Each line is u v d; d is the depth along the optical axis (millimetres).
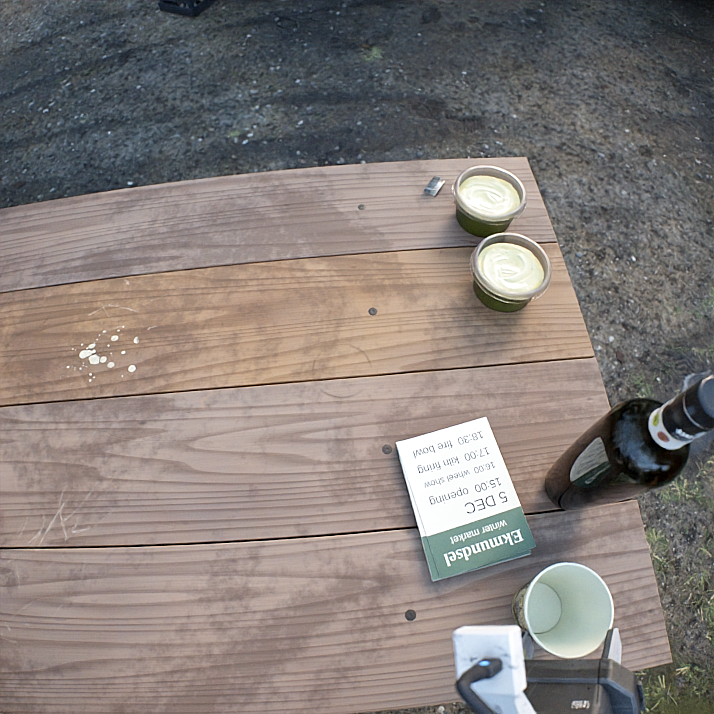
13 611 473
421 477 520
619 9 2276
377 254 653
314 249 659
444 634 465
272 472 536
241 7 2278
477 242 659
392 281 635
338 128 1846
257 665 455
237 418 562
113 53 2149
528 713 261
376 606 477
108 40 2207
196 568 495
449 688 443
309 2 2278
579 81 1982
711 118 1899
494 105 1900
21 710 432
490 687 251
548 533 502
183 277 645
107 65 2107
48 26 2320
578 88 1959
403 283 633
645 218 1648
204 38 2161
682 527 1211
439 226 672
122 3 2372
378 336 602
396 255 652
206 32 2185
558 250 653
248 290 634
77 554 500
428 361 587
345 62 2036
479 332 602
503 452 540
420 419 558
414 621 471
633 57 2079
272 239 667
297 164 1766
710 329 1458
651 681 1058
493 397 567
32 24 2346
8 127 1951
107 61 2122
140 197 709
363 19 2193
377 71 2003
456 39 2111
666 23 2234
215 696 443
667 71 2039
